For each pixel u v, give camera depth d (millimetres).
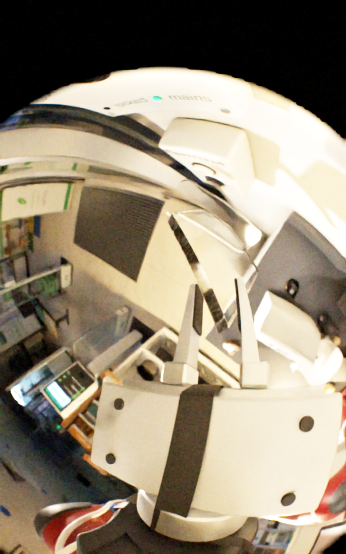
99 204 1369
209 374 1544
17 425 3592
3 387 4803
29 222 2334
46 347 5772
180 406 61
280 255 262
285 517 152
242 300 84
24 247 3019
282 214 229
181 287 1440
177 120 57
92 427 2194
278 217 271
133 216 1286
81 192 1373
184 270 1340
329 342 239
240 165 88
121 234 1455
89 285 2140
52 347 5061
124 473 59
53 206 1349
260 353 399
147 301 1730
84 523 74
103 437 73
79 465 6202
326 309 245
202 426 53
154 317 1790
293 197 123
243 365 68
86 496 3296
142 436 64
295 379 365
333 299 224
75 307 2664
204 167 107
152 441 61
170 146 83
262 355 398
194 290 103
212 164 94
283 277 281
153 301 1688
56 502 1596
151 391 72
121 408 74
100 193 1284
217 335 449
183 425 57
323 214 97
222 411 54
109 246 1612
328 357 262
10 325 3536
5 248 2394
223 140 61
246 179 122
